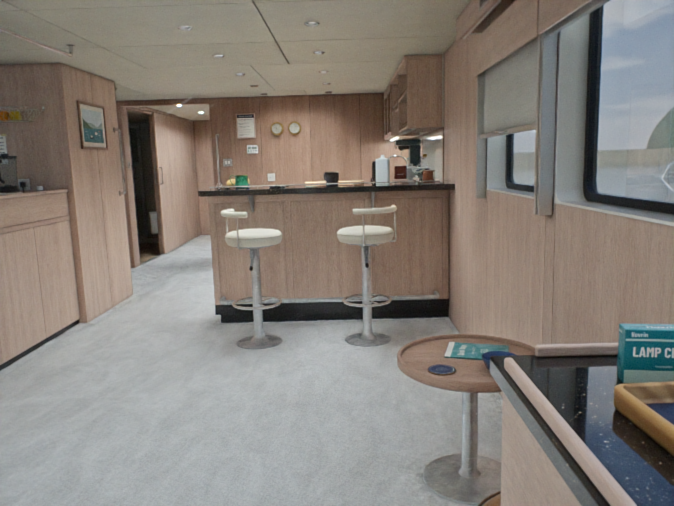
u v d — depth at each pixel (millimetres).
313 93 6394
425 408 2760
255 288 3778
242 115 6541
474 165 3324
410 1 2810
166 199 7998
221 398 2949
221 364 3455
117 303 5029
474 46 3244
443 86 4254
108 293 4847
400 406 2790
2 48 3604
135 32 3284
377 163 4149
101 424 2689
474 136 3304
